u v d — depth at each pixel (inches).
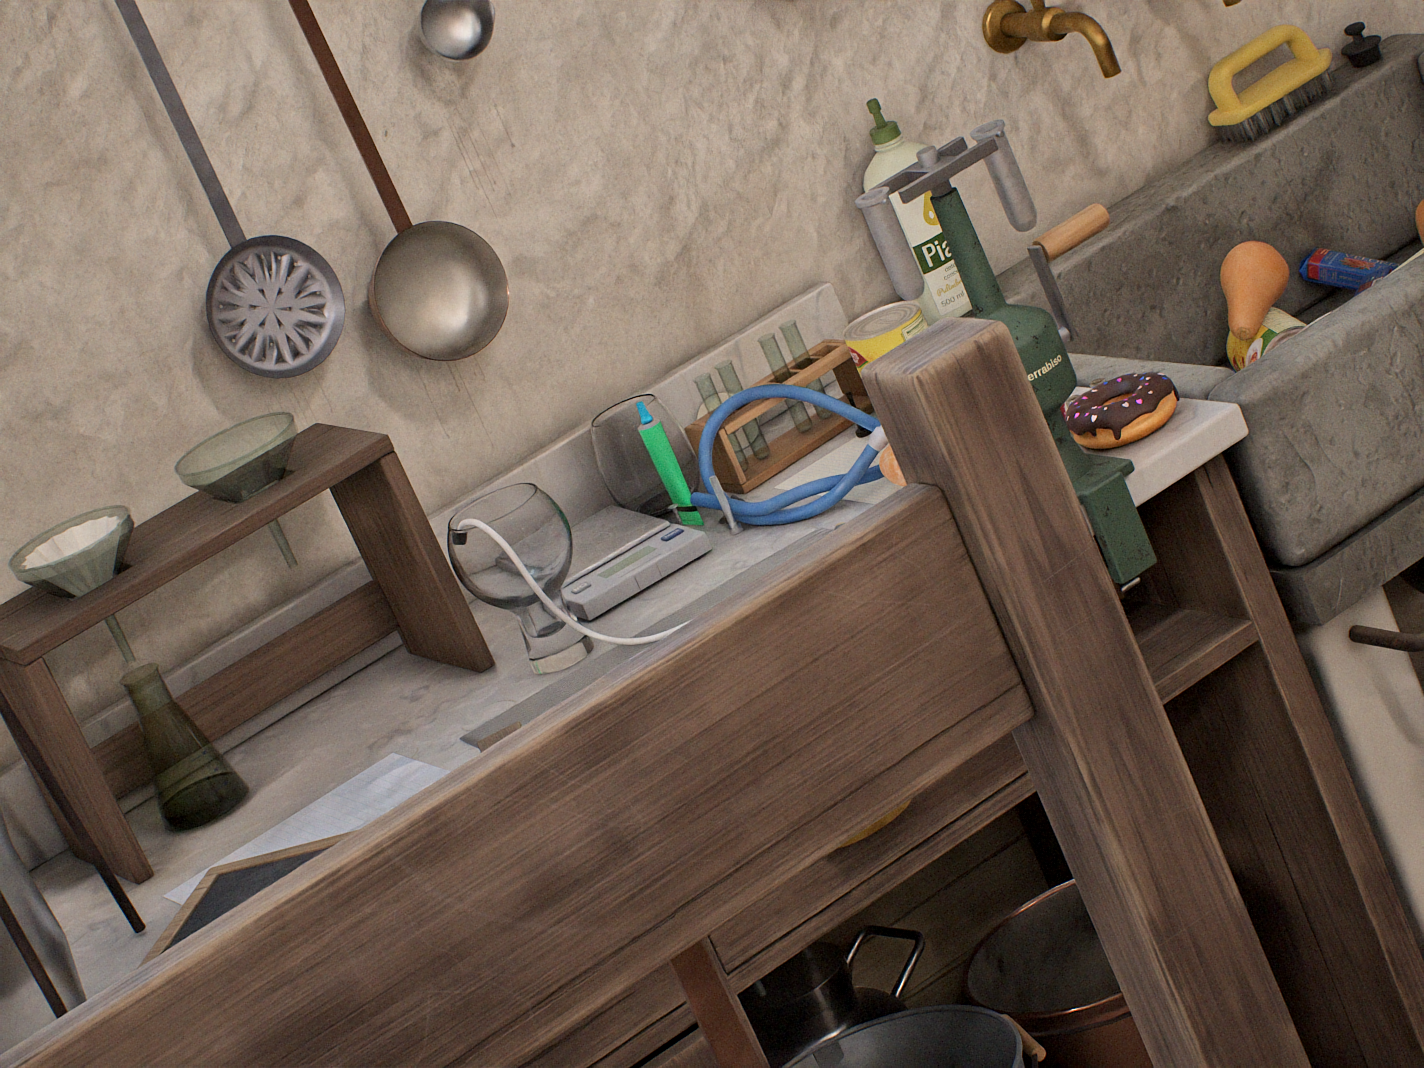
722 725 62.37
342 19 144.86
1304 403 138.32
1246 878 148.74
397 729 139.51
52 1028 57.94
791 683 62.92
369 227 146.17
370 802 134.01
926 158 130.81
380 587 144.91
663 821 62.01
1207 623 140.15
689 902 62.39
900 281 130.77
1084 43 160.92
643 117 151.32
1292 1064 68.05
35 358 140.32
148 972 58.43
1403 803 144.79
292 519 145.76
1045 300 156.88
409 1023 60.17
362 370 146.59
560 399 150.74
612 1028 127.57
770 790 62.92
